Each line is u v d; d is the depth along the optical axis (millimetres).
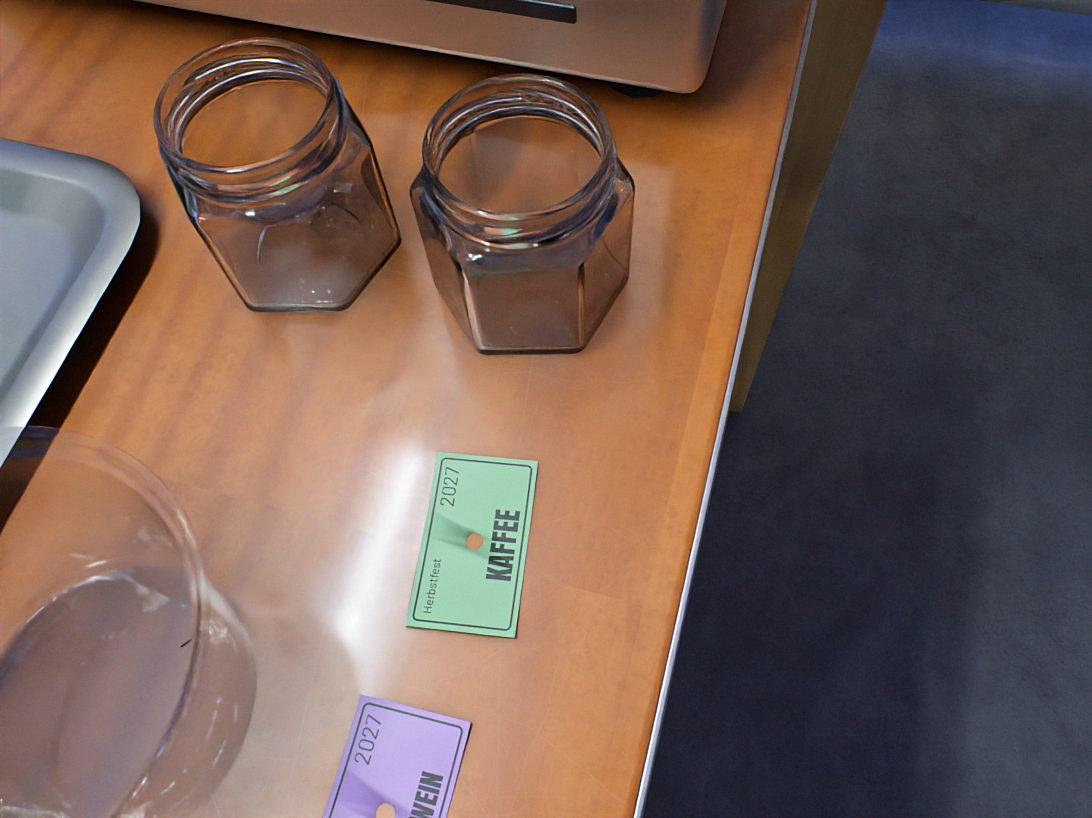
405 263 341
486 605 279
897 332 1398
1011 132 1564
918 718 1146
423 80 383
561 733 262
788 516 1274
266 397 318
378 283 337
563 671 270
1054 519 1253
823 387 1362
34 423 318
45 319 336
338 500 299
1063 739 1126
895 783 1113
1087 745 1122
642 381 313
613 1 316
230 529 296
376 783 258
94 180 349
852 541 1253
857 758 1128
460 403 313
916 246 1468
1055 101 1590
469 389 315
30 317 337
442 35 353
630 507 292
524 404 311
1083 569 1220
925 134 1572
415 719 265
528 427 307
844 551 1247
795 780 1120
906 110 1599
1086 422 1315
